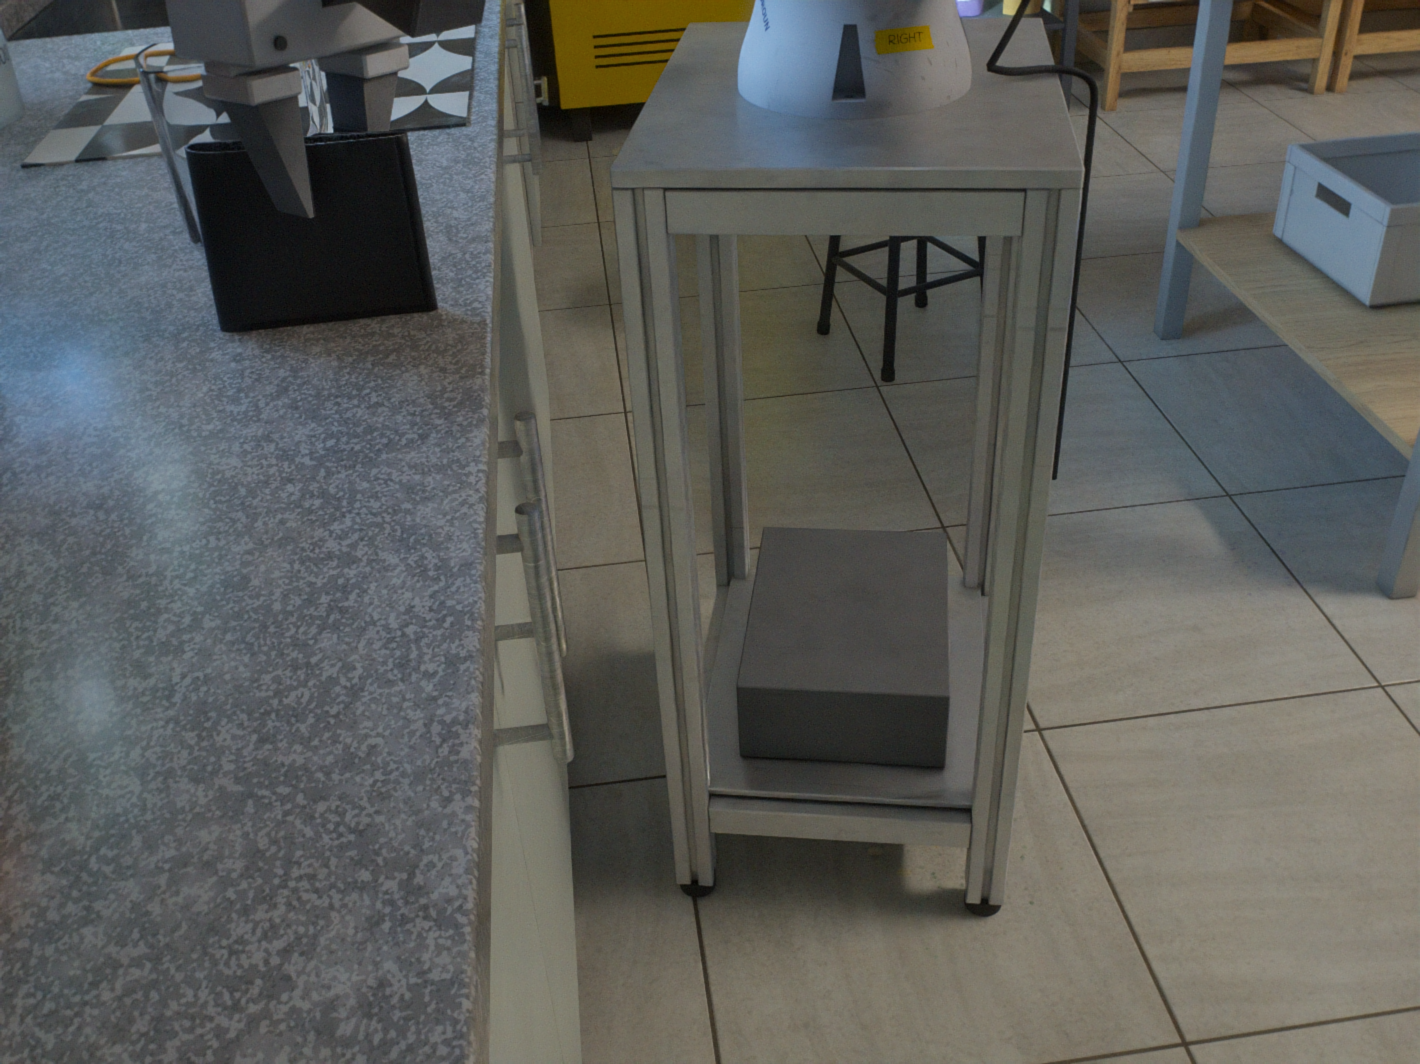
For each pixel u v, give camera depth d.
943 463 2.185
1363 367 1.932
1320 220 2.169
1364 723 1.647
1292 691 1.701
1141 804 1.557
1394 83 3.693
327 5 0.578
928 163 0.992
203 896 0.373
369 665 0.452
